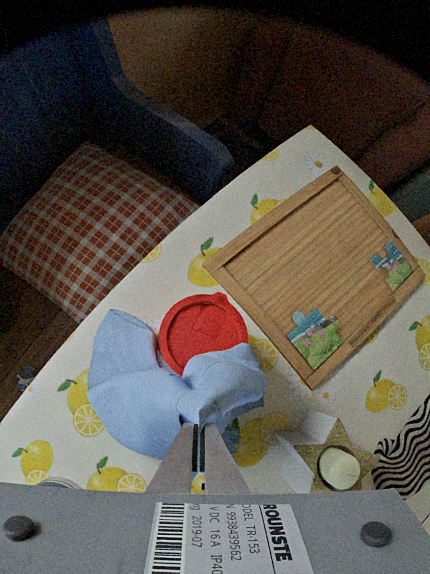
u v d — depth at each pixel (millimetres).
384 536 55
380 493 71
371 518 63
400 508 65
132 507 69
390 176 733
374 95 512
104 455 467
